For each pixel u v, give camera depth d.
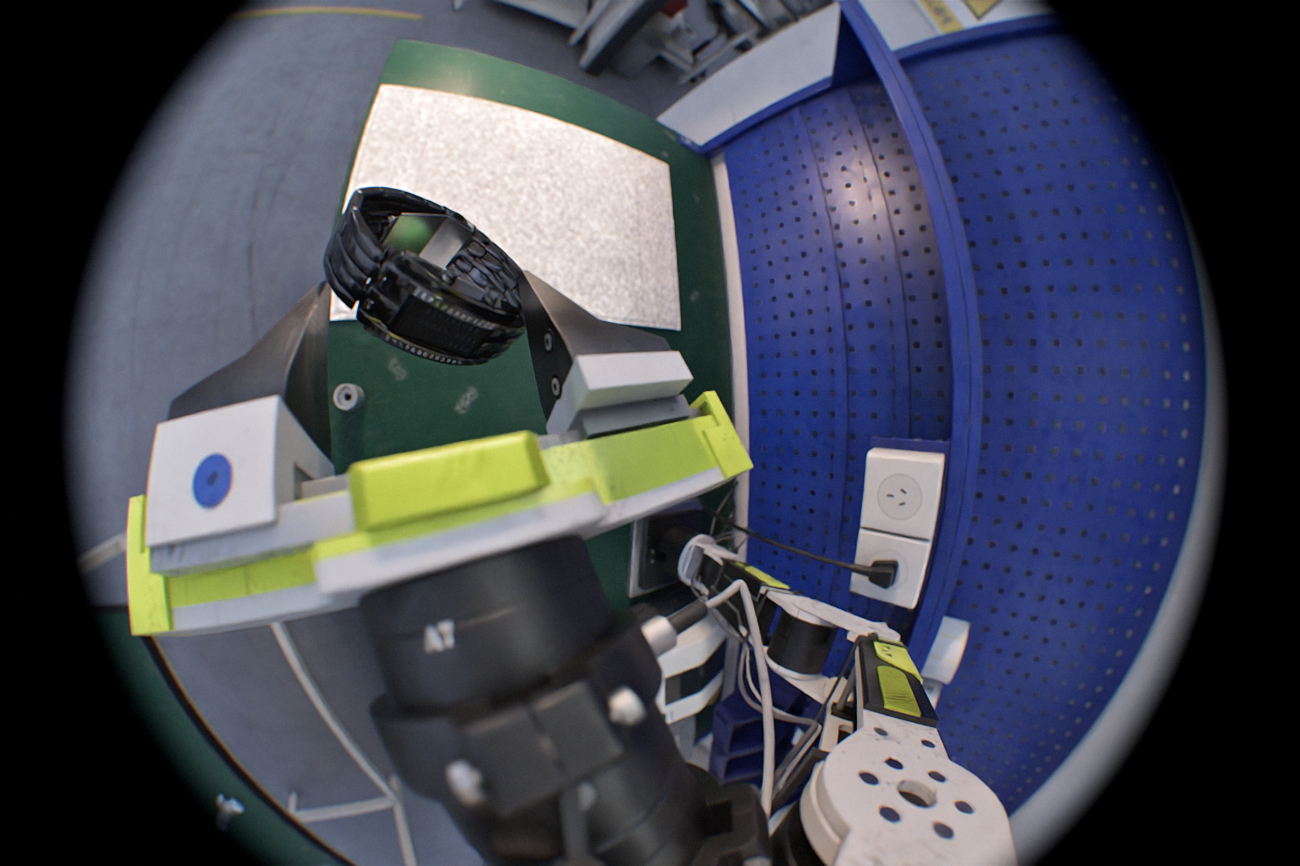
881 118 0.335
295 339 0.055
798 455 0.597
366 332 0.305
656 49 1.211
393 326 0.083
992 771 0.200
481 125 0.345
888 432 0.455
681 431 0.106
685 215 0.624
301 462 0.052
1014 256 0.248
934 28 0.186
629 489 0.088
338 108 0.565
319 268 0.697
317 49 0.379
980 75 0.167
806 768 0.056
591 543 0.526
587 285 0.491
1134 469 0.129
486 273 0.136
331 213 0.682
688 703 0.476
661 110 1.555
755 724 0.572
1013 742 0.194
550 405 0.109
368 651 0.817
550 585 0.052
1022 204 0.213
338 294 0.072
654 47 1.208
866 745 0.055
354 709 0.729
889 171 0.363
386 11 0.480
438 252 0.117
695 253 0.647
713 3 1.834
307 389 0.060
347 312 0.284
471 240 0.121
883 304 0.433
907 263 0.386
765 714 0.073
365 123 0.240
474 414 0.403
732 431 0.116
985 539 0.325
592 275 0.495
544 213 0.433
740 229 0.627
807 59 0.415
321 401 0.069
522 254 0.420
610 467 0.088
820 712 0.156
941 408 0.381
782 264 0.568
